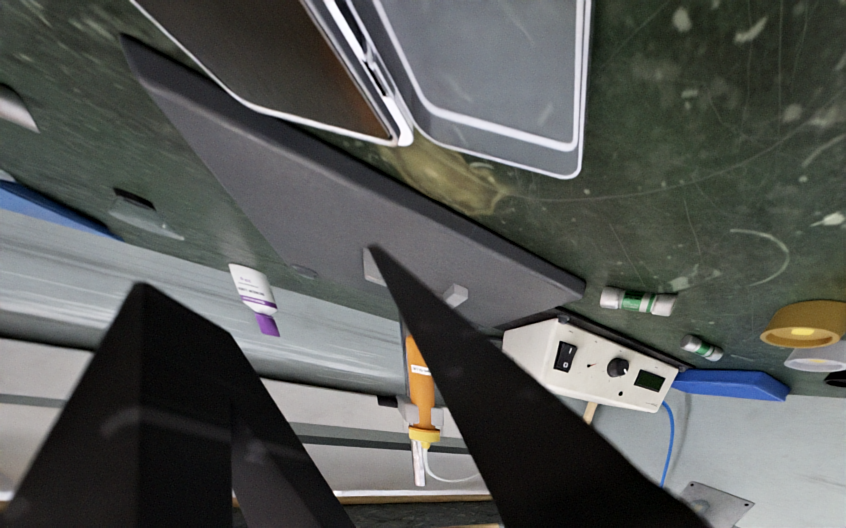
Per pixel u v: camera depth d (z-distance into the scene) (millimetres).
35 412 398
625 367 315
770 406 467
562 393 389
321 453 599
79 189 201
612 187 104
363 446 626
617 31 62
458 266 178
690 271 148
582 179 103
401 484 734
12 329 348
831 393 357
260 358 459
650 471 699
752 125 74
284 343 459
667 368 361
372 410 558
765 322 191
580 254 153
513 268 165
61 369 367
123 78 100
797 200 94
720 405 534
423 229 142
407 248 167
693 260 138
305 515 55
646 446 698
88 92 109
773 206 98
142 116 116
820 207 95
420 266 190
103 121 124
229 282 393
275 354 464
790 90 66
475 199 126
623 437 760
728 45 60
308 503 54
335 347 490
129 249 344
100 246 335
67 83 107
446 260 172
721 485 554
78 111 121
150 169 156
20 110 117
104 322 372
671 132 80
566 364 290
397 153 109
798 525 457
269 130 103
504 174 108
